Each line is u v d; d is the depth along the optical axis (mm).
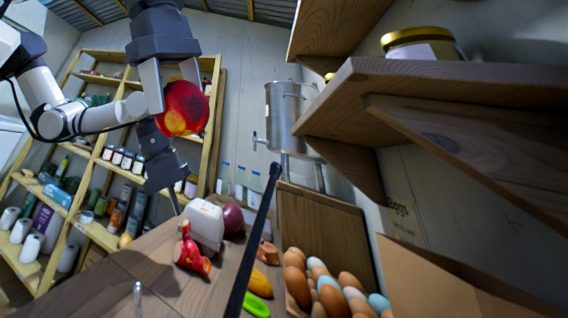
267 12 1698
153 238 441
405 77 189
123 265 330
